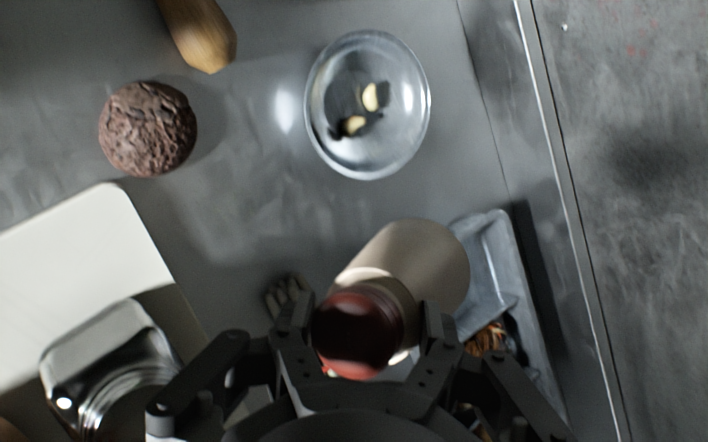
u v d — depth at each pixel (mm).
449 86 649
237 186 551
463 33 647
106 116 476
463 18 639
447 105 652
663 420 710
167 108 492
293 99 564
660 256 600
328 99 579
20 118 459
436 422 207
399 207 642
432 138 649
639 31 507
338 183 601
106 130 477
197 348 540
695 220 549
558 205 655
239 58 534
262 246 572
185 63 512
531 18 585
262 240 571
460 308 702
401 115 611
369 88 586
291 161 573
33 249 463
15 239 456
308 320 270
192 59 485
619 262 648
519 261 677
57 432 492
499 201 710
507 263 687
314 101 566
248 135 548
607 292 685
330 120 583
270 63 548
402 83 604
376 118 608
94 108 483
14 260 458
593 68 561
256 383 250
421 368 226
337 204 605
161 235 524
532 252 729
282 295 568
